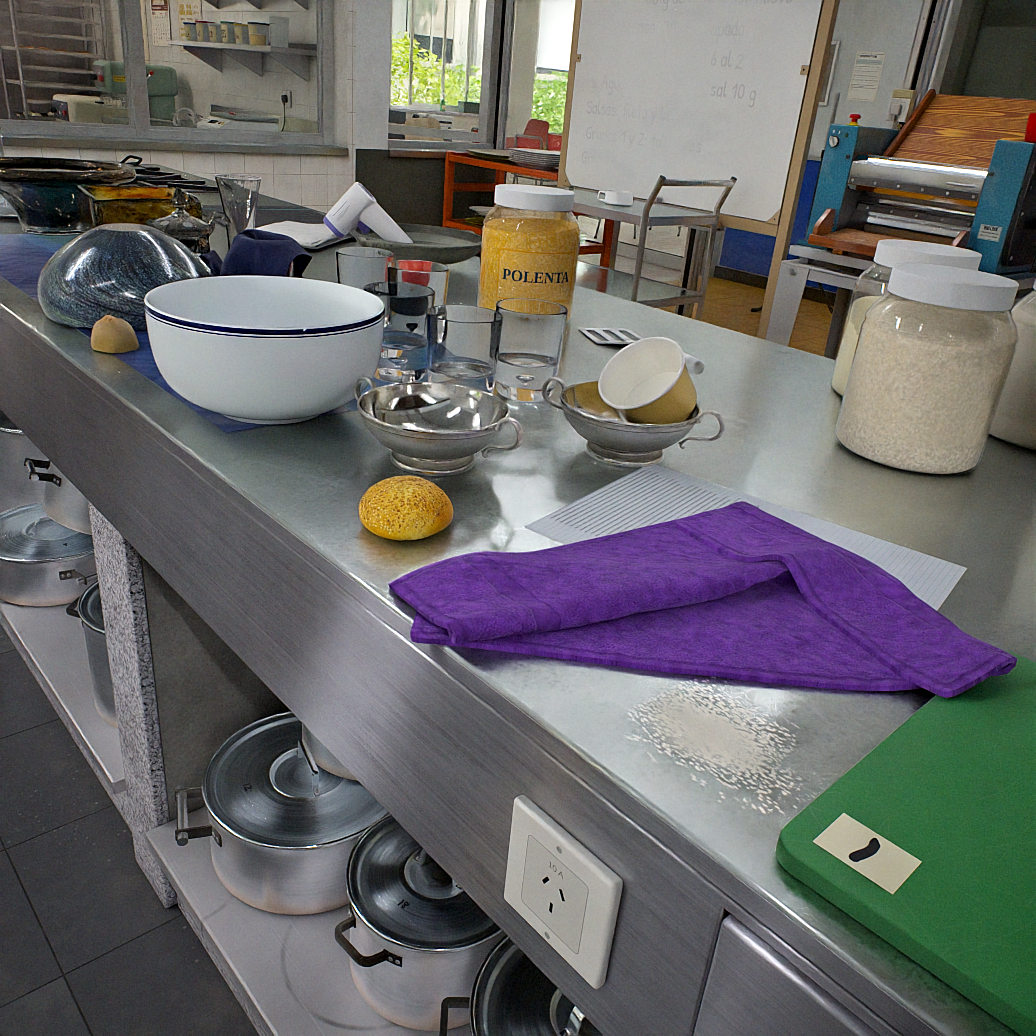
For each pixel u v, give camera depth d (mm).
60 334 1118
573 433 948
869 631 613
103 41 6635
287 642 757
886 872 411
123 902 1438
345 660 682
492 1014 955
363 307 962
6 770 1678
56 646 1738
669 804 457
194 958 1359
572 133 4168
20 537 1881
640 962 494
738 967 431
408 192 4978
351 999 1125
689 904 453
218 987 1320
